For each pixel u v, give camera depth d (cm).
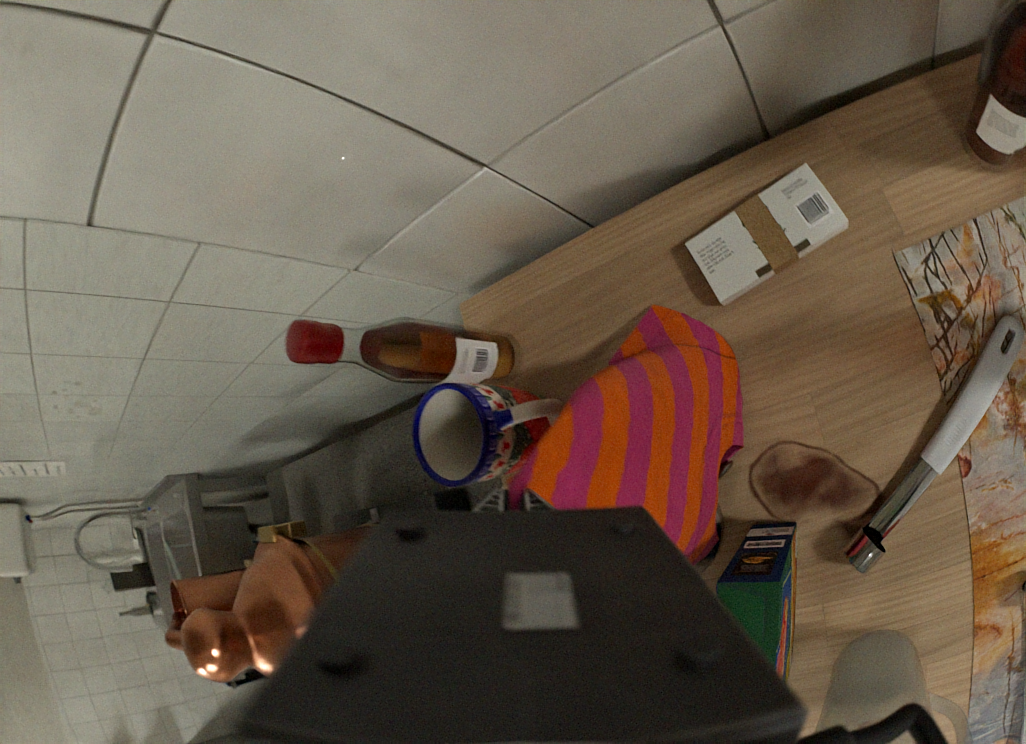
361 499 107.1
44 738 134.8
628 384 27.5
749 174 34.0
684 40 23.8
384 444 101.8
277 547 67.6
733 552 34.4
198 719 237.5
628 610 6.3
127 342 40.5
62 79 12.9
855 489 28.6
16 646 152.8
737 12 21.3
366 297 49.3
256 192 28.7
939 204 24.1
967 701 18.8
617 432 24.7
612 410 25.2
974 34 18.4
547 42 23.0
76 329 33.9
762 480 33.4
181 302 37.8
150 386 53.5
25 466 67.2
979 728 16.9
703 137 34.9
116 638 219.2
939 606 22.8
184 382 56.2
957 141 22.1
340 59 20.6
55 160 17.2
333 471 114.7
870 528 27.4
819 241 29.8
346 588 7.0
